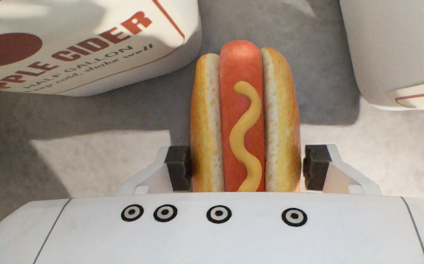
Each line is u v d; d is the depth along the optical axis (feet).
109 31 0.235
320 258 0.257
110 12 0.201
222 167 0.430
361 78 0.404
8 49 0.198
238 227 0.286
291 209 0.293
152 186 0.410
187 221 0.297
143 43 0.295
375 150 0.496
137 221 0.305
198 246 0.277
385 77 0.330
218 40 0.446
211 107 0.378
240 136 0.368
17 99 0.529
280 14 0.411
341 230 0.273
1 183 0.629
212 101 0.376
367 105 0.461
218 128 0.397
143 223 0.302
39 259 0.289
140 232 0.295
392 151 0.491
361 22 0.329
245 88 0.337
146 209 0.314
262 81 0.357
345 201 0.295
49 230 0.313
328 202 0.295
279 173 0.409
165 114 0.520
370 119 0.472
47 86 0.348
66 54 0.257
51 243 0.301
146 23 0.251
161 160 0.418
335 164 0.378
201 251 0.274
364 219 0.278
